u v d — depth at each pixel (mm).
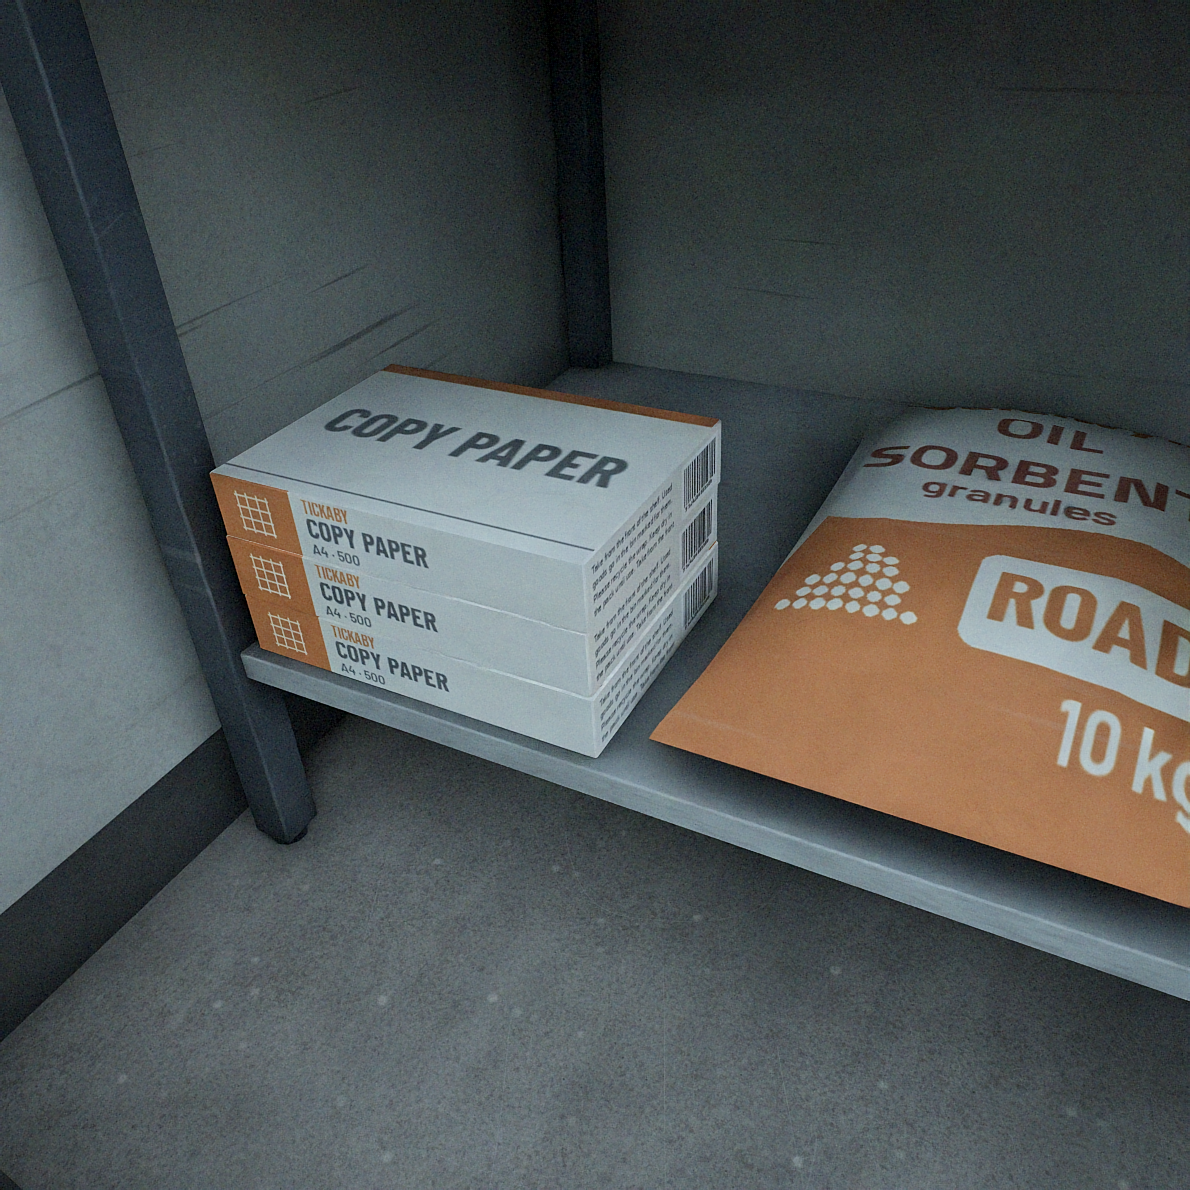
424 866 911
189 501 732
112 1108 742
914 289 1100
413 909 873
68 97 587
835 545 708
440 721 736
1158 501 716
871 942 823
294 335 895
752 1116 713
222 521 764
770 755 637
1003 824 581
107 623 790
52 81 576
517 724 713
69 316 704
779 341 1203
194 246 781
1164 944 554
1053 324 1054
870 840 624
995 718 596
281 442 760
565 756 698
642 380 1211
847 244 1108
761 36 1038
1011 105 969
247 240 825
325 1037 780
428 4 949
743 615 819
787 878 879
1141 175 950
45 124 589
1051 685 593
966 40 958
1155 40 893
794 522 931
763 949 823
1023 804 580
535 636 657
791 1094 724
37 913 793
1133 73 913
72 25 579
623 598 673
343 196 909
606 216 1177
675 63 1091
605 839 926
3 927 769
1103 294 1018
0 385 672
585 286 1194
